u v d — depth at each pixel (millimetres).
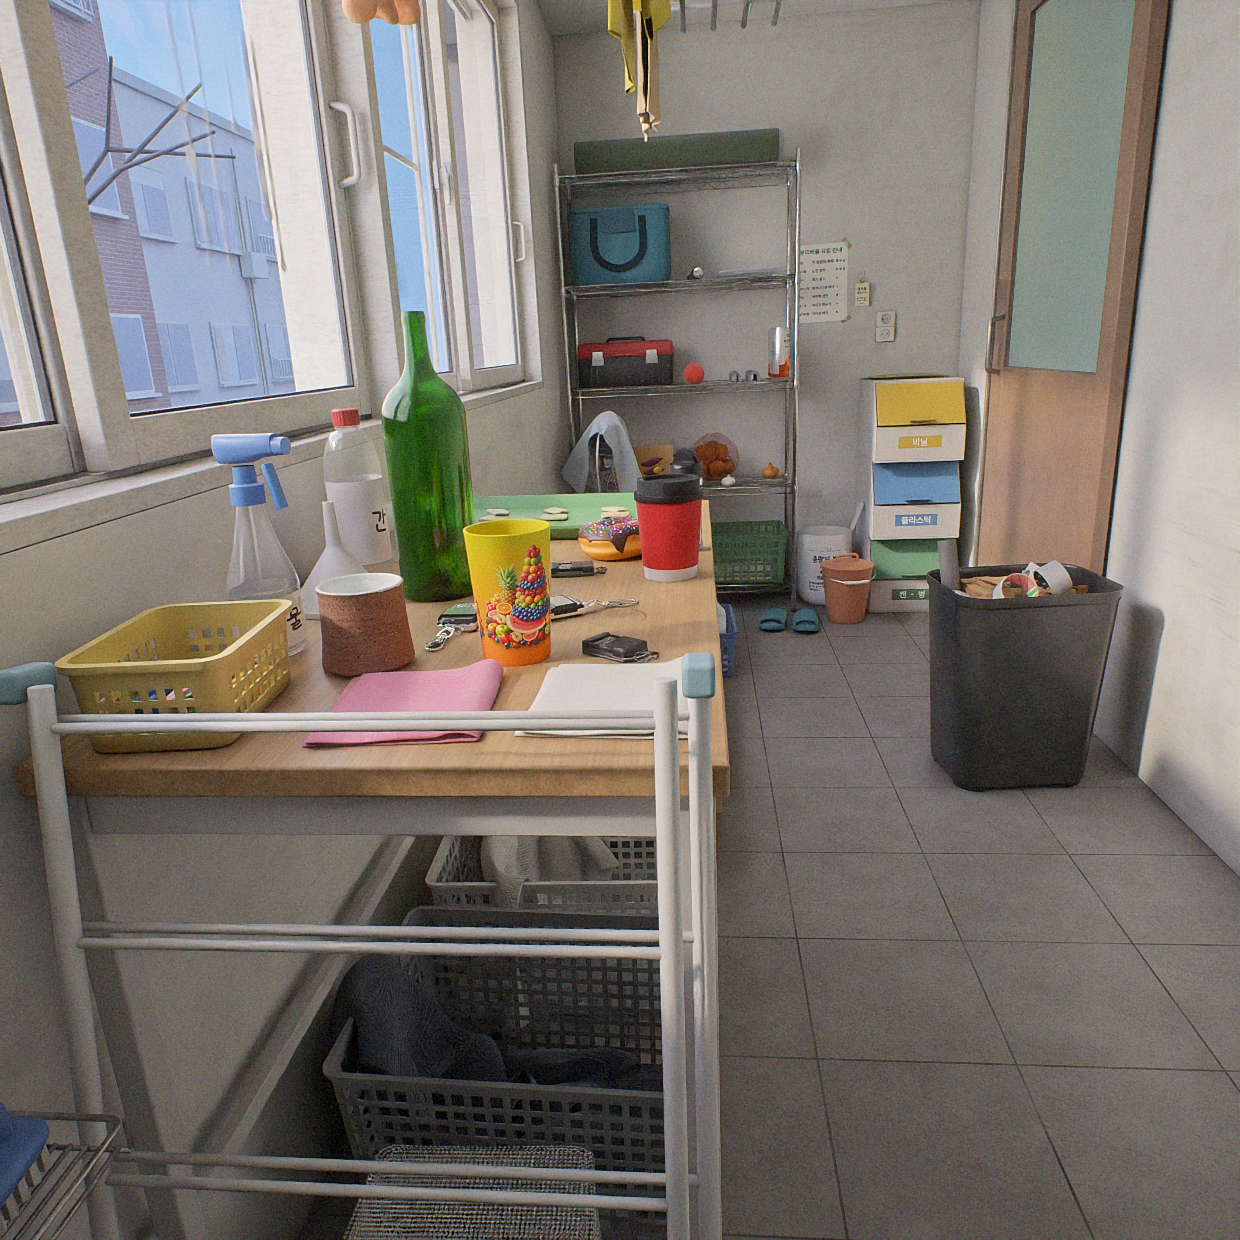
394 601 832
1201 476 1930
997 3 3157
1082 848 1944
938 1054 1411
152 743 689
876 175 3538
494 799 666
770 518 3970
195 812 693
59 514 757
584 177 3342
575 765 638
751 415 3848
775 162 3226
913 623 3487
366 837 1427
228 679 688
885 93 3453
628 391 3832
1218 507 1869
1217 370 1864
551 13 3266
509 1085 1045
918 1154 1242
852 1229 1142
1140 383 2188
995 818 2079
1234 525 1814
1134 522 2231
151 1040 778
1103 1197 1168
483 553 808
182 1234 822
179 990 915
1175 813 2062
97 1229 681
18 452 844
